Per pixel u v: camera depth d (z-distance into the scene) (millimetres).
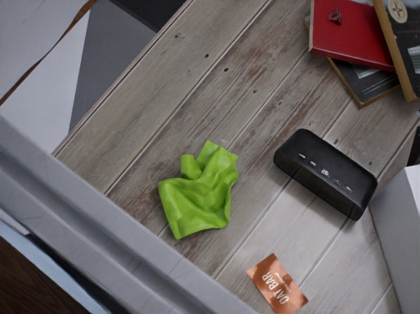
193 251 1133
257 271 1121
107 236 415
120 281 398
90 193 414
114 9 1271
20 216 410
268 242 1137
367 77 1204
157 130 1197
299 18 1263
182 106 1211
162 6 1273
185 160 1114
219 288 397
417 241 1009
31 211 411
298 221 1148
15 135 425
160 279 407
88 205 412
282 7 1270
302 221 1148
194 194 1125
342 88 1220
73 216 419
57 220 409
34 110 1211
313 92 1218
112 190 1165
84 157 1183
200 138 1193
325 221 1148
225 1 1274
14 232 432
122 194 1163
